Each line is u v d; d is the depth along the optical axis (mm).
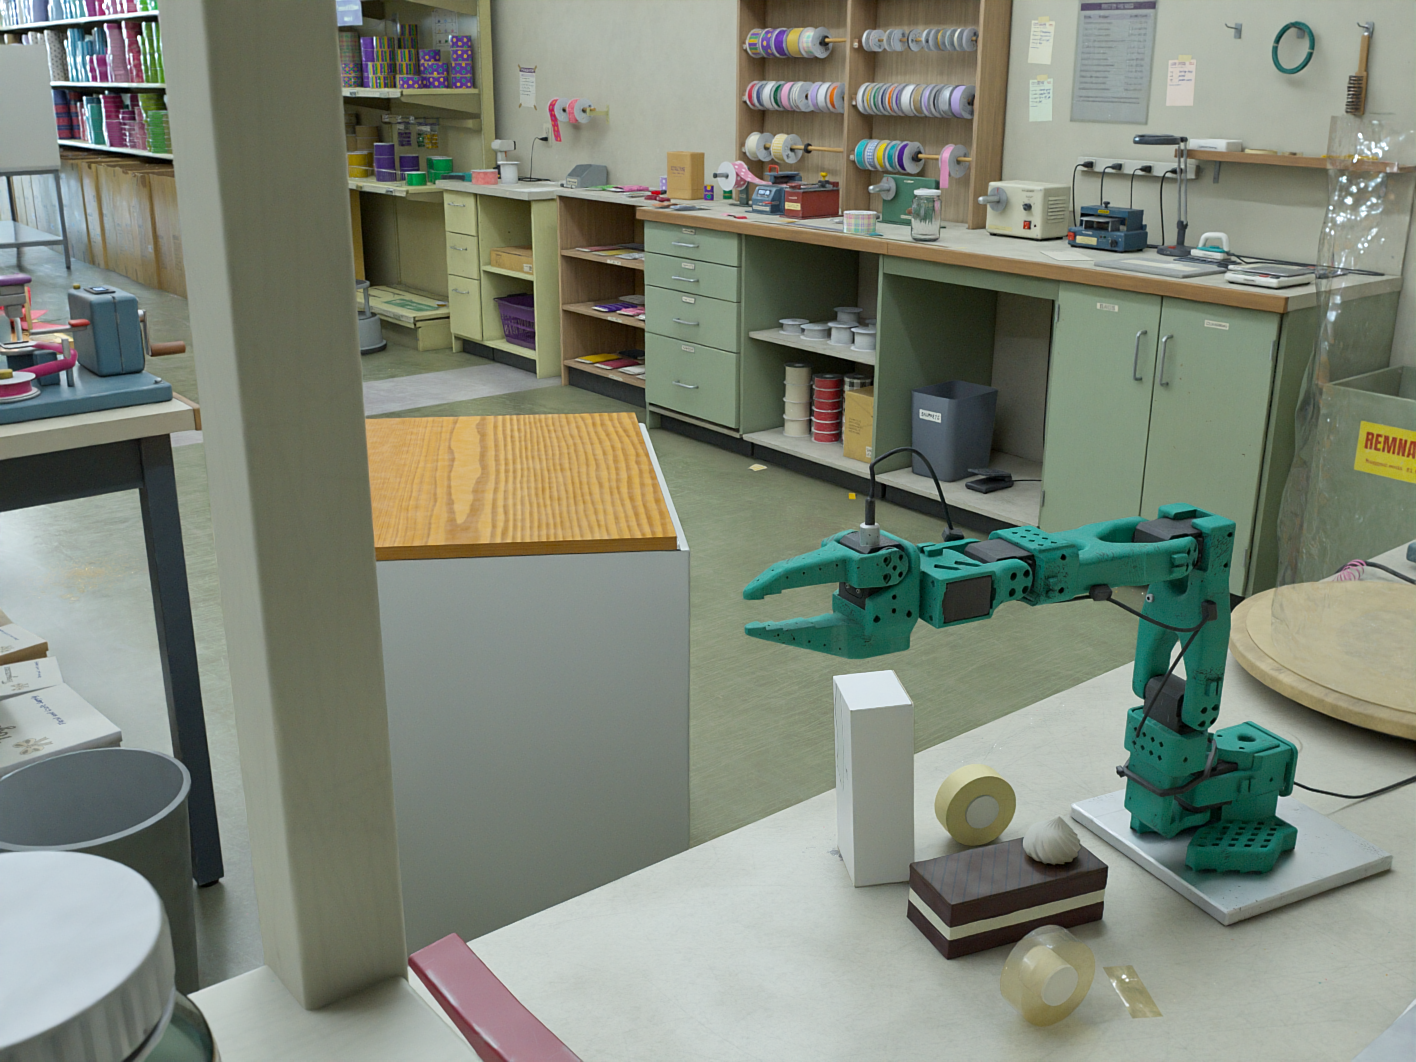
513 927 903
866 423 4876
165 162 11111
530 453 2442
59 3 11227
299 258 307
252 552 320
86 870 262
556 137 6726
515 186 6654
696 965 866
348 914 359
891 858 945
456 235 6979
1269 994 838
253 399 309
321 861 350
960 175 4869
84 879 259
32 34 11913
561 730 2092
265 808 351
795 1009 826
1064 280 3947
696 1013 822
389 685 2033
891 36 4958
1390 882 954
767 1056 786
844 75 5305
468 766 2091
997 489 4597
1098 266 3932
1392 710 1127
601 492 2223
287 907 353
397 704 2044
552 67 6841
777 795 2875
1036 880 884
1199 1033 804
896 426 4779
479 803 2113
